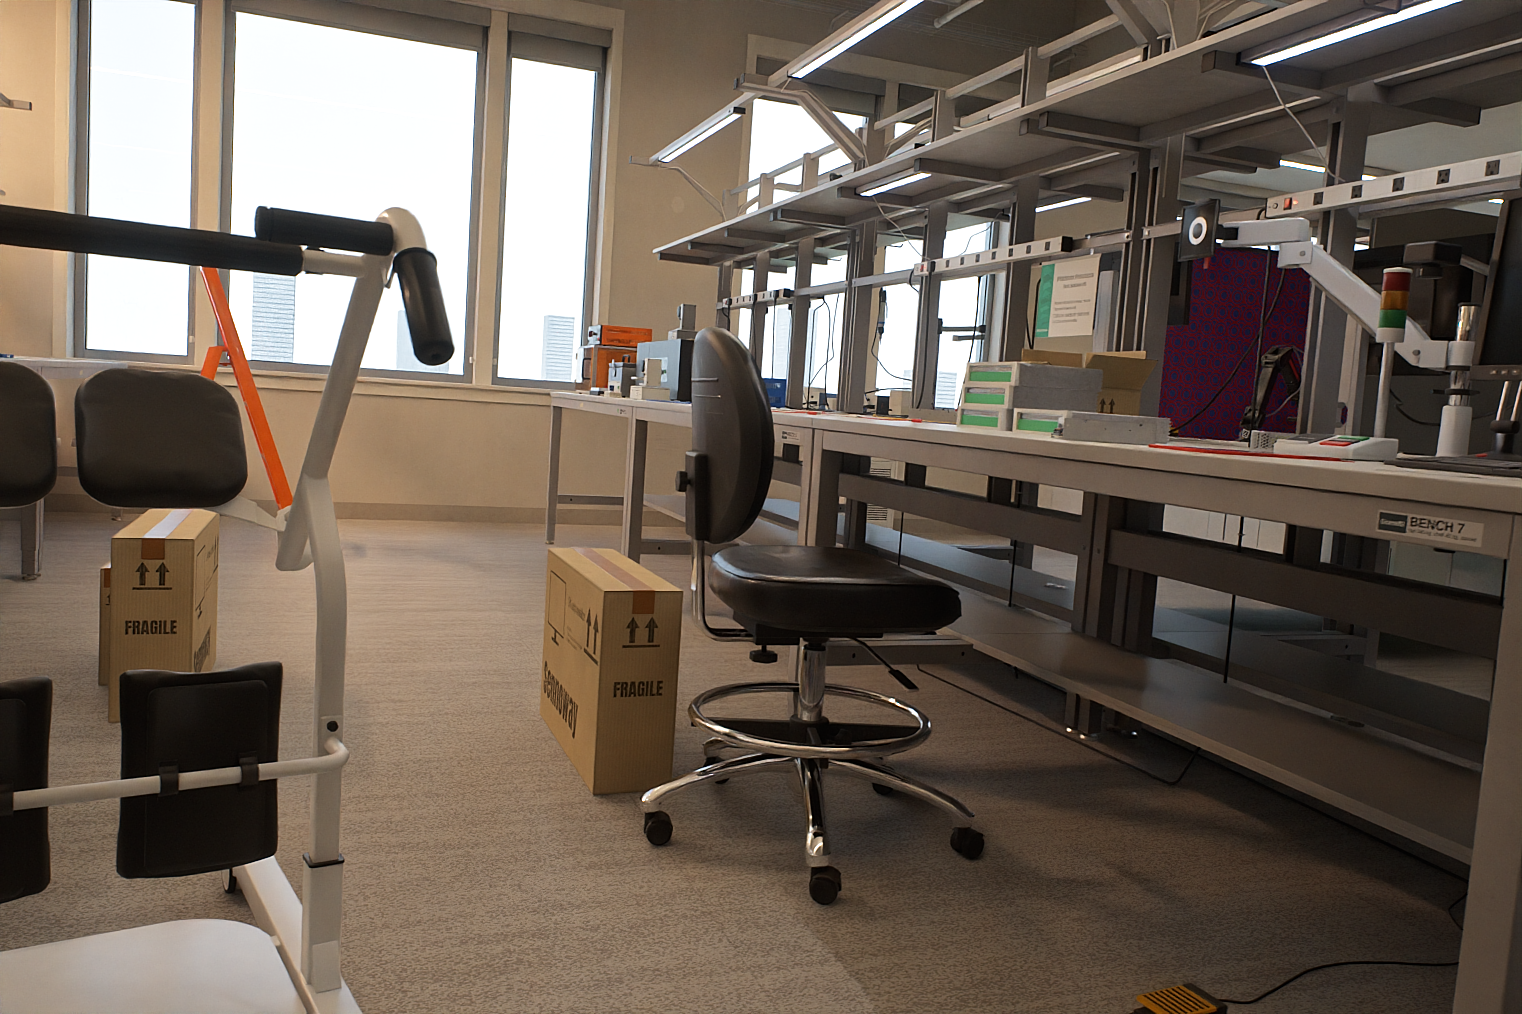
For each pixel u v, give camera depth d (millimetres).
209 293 5353
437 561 5374
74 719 2697
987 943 1870
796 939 1839
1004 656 2787
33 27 5905
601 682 2406
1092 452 1738
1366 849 2417
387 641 3698
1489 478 1308
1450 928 2049
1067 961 1826
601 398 4973
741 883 2037
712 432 2098
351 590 4519
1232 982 1794
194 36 6311
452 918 1831
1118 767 2875
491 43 6739
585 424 7131
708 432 2117
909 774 2708
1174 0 2925
